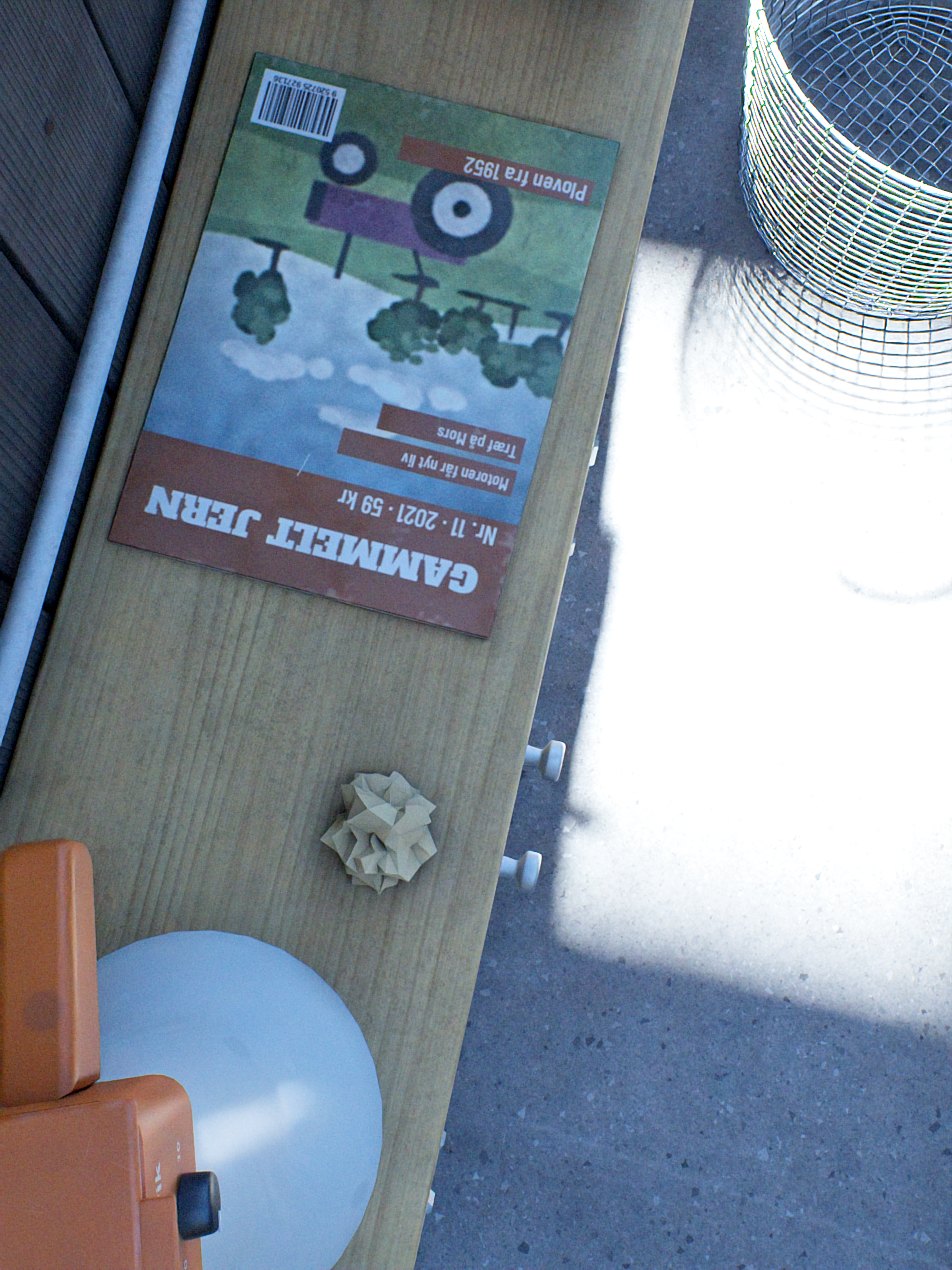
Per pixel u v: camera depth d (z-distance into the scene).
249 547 0.788
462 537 0.789
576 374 0.810
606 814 1.640
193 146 0.836
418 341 0.810
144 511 0.792
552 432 0.804
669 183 1.781
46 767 0.770
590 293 0.819
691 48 1.813
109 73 0.719
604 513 1.705
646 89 0.841
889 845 1.633
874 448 1.719
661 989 1.604
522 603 0.786
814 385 1.733
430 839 0.750
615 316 0.816
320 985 0.745
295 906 0.757
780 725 1.658
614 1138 1.576
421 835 0.738
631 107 0.839
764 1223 1.561
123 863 0.761
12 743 0.780
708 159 1.787
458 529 0.790
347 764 0.770
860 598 1.685
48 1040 0.510
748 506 1.706
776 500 1.707
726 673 1.669
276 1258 0.672
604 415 1.728
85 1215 0.462
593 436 0.805
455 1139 1.576
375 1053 0.743
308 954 0.752
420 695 0.777
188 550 0.788
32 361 0.696
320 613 0.785
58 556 0.786
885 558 1.694
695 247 1.766
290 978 0.733
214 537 0.789
